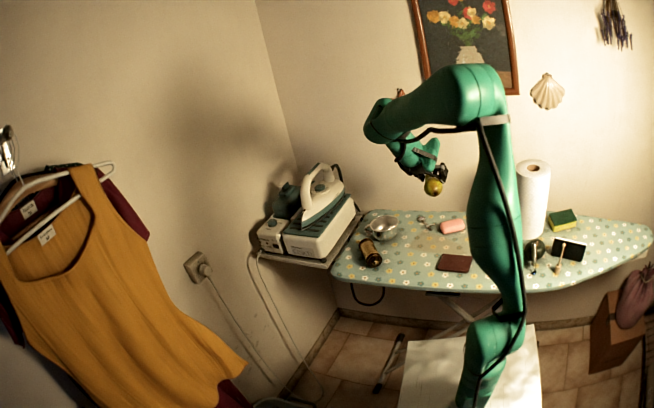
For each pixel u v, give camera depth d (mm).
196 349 678
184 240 1009
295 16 1279
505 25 939
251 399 1183
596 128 899
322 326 1753
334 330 1829
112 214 532
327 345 1726
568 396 809
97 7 714
